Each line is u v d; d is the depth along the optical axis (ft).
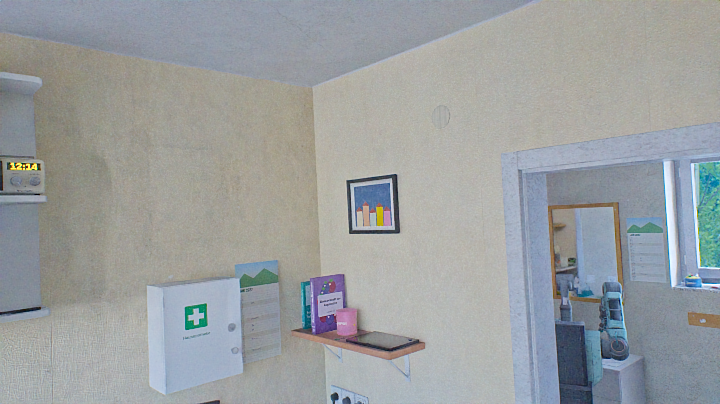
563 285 9.344
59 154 5.617
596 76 4.736
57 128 5.618
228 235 6.910
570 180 12.132
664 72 4.326
